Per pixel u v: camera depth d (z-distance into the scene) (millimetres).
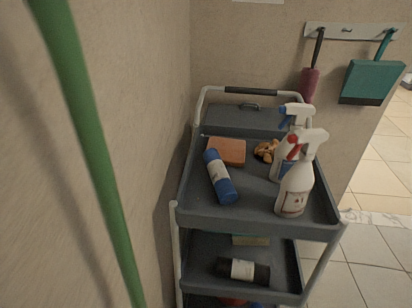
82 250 333
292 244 1001
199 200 735
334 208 670
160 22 631
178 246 751
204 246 1013
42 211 251
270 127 1025
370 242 1646
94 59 327
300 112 673
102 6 339
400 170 2261
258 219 629
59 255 285
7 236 217
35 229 244
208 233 1063
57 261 283
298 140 554
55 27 171
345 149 1419
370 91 1151
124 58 423
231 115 1094
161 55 663
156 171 698
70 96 198
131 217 518
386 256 1577
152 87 600
